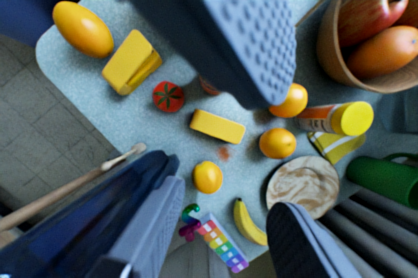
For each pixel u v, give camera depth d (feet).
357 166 0.945
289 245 0.208
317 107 0.760
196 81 0.816
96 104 0.803
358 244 1.012
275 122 0.904
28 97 2.933
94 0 0.701
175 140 0.881
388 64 0.635
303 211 0.219
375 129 0.967
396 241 0.913
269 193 0.950
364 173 0.897
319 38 0.706
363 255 1.150
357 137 0.896
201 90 0.829
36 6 1.519
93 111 0.810
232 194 0.992
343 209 1.357
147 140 0.868
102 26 0.612
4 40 2.697
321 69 0.854
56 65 0.748
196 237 2.873
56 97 2.971
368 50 0.659
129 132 0.850
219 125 0.734
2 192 3.313
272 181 0.931
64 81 0.766
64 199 3.462
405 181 0.723
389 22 0.577
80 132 3.156
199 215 1.009
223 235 0.960
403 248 0.958
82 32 0.563
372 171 0.861
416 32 0.582
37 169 3.260
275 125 0.908
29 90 2.907
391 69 0.653
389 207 1.041
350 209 1.182
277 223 0.249
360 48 0.692
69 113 3.056
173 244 3.153
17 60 2.781
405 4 0.562
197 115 0.741
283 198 1.012
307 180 0.994
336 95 0.895
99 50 0.637
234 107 0.864
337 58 0.616
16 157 3.169
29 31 1.673
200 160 0.921
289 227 0.215
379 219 1.011
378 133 0.975
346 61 0.832
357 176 0.937
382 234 1.068
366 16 0.578
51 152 3.202
